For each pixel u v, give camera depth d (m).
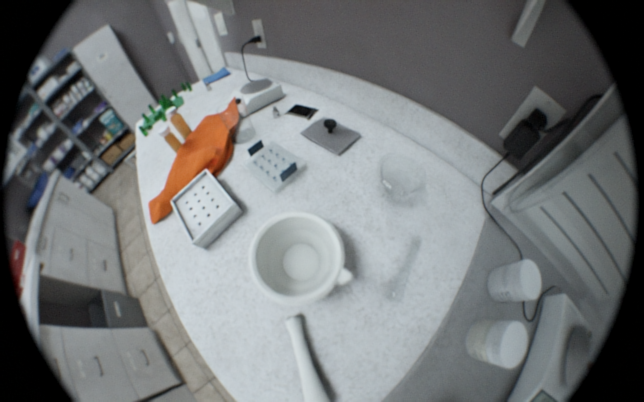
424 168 0.336
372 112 0.414
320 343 0.192
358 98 0.413
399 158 0.351
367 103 0.405
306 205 0.301
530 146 0.167
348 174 0.332
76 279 0.482
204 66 1.301
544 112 0.132
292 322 0.190
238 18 0.463
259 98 0.441
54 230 0.439
